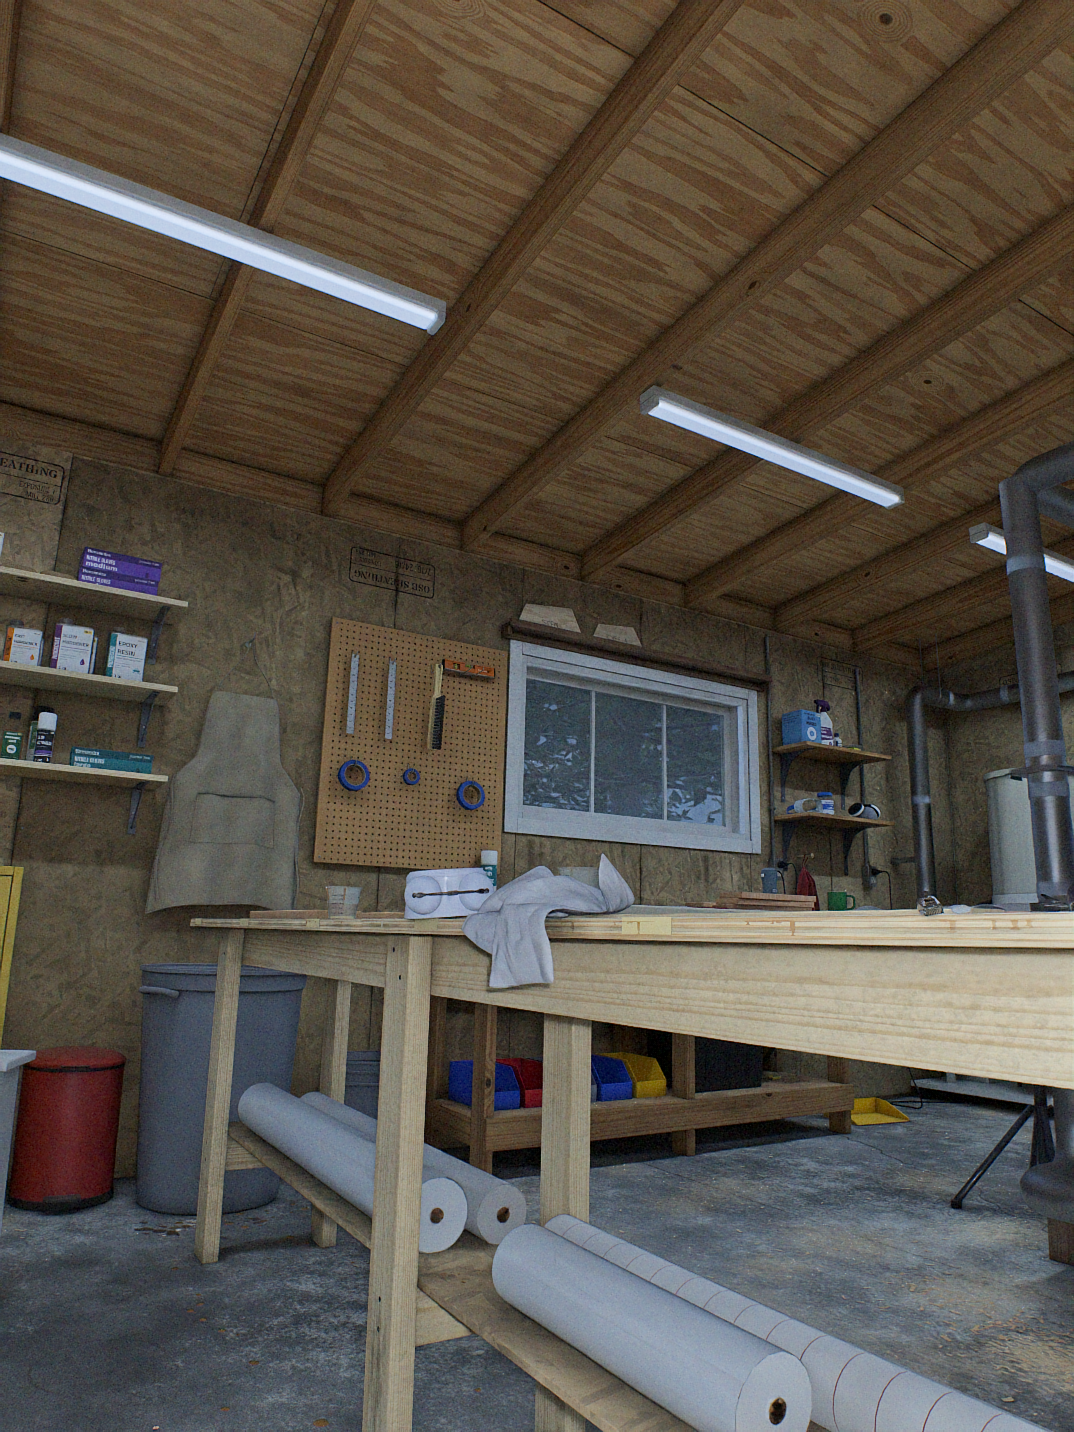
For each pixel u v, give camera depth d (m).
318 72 1.917
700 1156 3.379
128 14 1.866
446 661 3.711
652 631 4.386
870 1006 0.722
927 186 2.331
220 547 3.370
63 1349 1.657
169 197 2.138
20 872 2.466
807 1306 1.977
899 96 2.087
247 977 2.632
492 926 1.028
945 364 3.012
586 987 1.048
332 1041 2.405
